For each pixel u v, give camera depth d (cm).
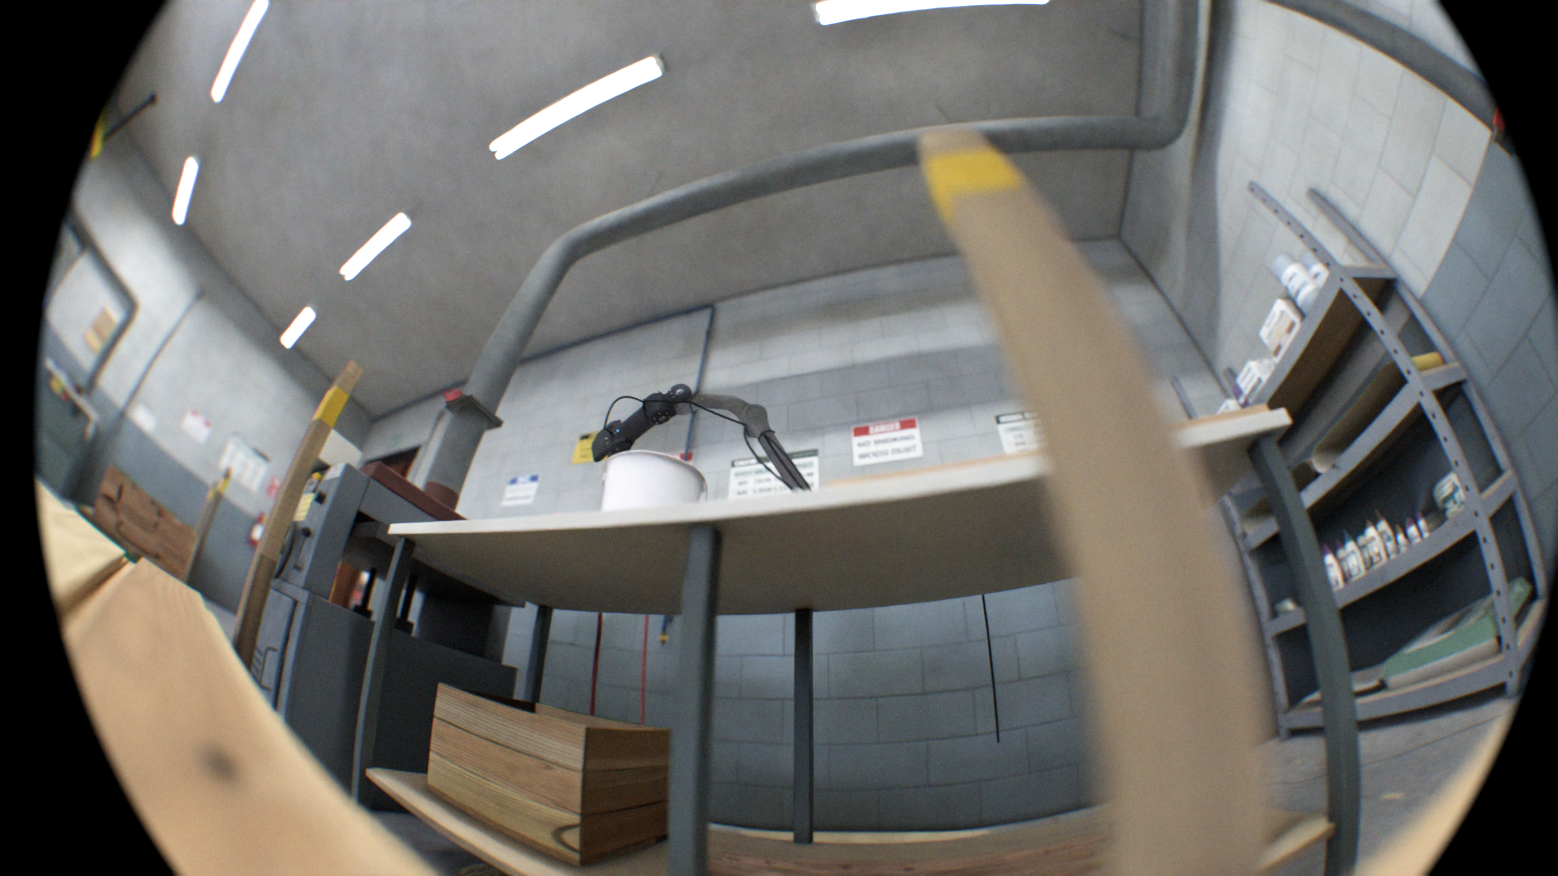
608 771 65.4
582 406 323.6
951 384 245.7
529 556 86.0
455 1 132.7
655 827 71.0
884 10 152.7
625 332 362.4
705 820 43.9
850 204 279.1
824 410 259.0
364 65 140.9
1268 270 132.9
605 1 159.2
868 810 140.0
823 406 260.9
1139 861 7.7
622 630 213.2
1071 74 186.5
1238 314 164.8
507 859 42.1
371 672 65.1
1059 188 253.9
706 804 45.4
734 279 331.6
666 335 342.0
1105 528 15.0
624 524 67.7
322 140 170.1
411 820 65.9
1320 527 113.9
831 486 65.8
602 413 311.8
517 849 47.4
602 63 190.6
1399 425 60.7
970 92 208.4
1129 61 168.7
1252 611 129.0
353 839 6.6
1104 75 181.4
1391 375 58.7
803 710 97.0
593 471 282.0
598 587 103.2
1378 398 68.2
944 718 154.9
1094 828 56.1
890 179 262.4
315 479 89.2
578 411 321.7
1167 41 114.1
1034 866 46.0
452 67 167.9
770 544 72.7
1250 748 8.2
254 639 31.4
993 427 223.6
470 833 46.5
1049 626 163.0
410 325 343.8
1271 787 56.9
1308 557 35.2
